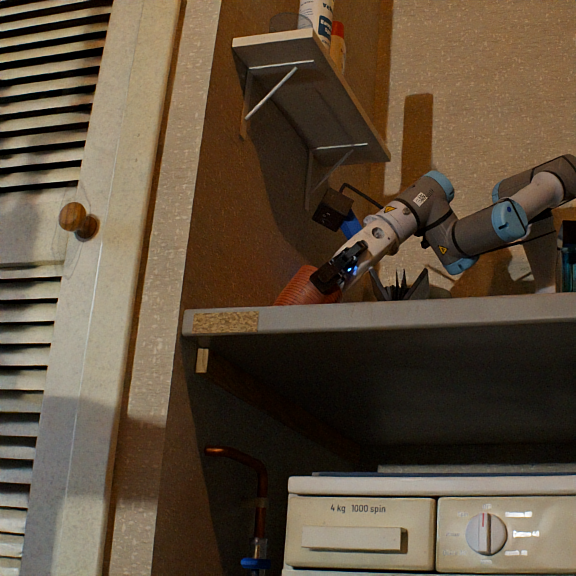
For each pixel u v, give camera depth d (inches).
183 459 50.76
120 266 52.52
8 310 55.00
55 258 54.78
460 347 50.79
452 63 88.26
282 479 62.94
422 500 46.67
